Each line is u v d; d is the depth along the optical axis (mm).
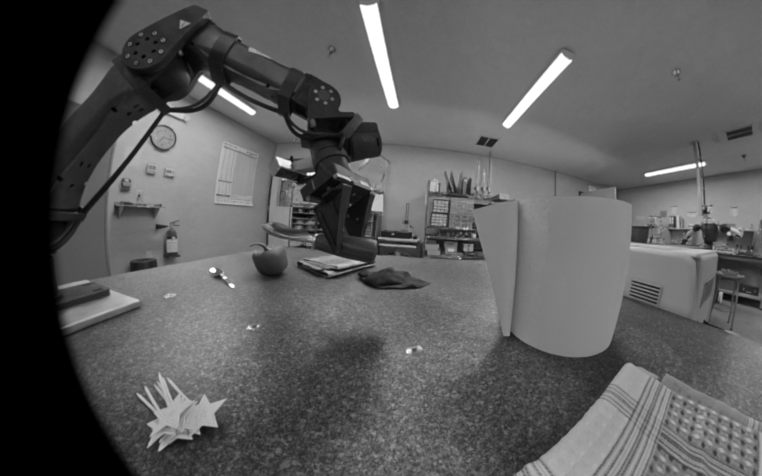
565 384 121
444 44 1005
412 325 224
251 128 1729
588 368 136
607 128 1719
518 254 229
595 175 3454
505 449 69
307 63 983
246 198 1926
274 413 57
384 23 787
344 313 221
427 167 3101
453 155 3196
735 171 1273
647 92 976
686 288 193
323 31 737
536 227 201
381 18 738
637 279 303
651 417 53
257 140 1947
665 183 2791
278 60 843
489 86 1462
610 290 154
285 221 2532
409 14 741
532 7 641
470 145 2910
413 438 74
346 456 51
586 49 833
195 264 191
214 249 1357
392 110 1916
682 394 59
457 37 939
